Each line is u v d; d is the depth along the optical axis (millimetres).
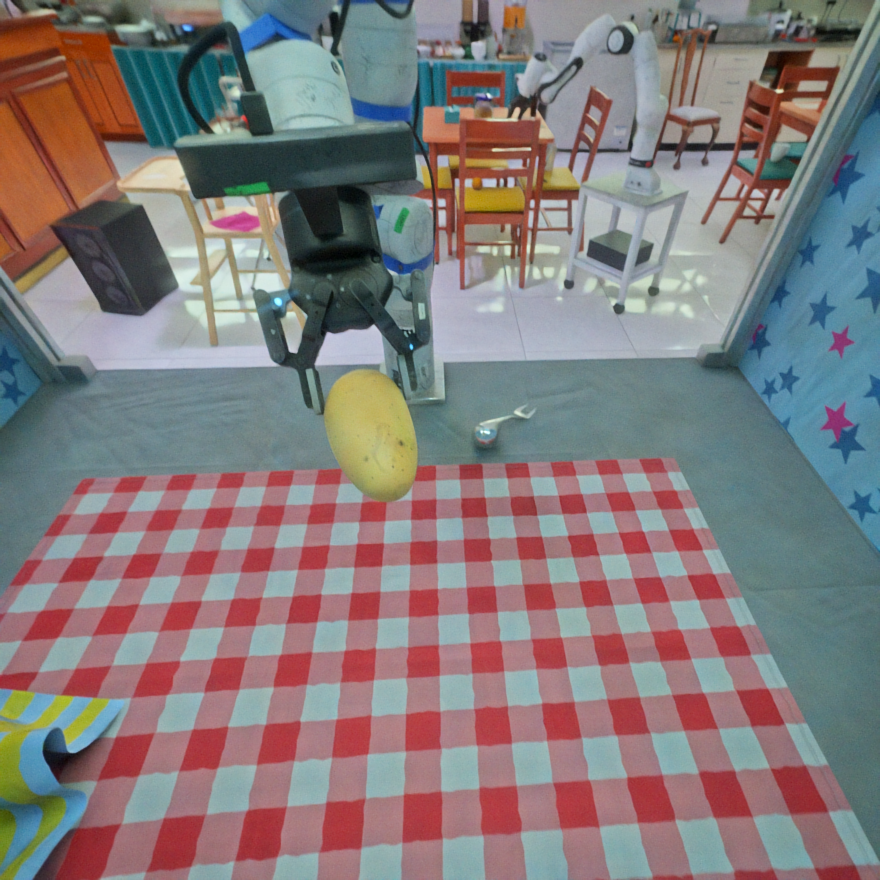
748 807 495
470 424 885
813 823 488
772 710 559
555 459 829
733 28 4686
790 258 867
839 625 634
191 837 467
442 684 568
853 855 473
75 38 4429
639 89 2335
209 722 534
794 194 813
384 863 456
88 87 4667
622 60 4730
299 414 892
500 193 2987
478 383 970
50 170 3073
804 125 3324
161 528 710
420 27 4928
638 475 807
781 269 881
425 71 4594
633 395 956
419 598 644
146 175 2178
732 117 5165
